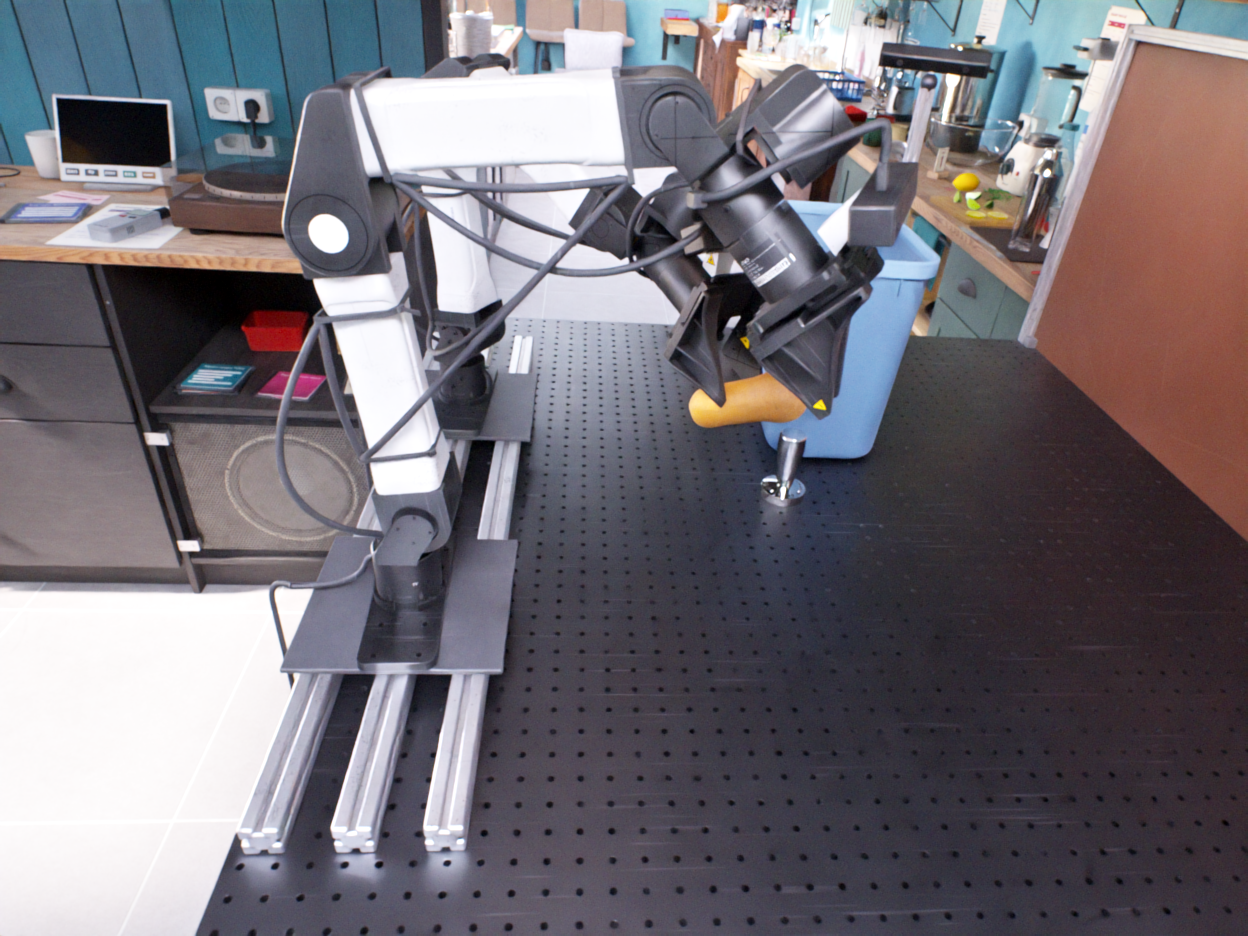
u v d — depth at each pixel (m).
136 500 1.944
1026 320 1.589
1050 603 0.940
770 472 1.133
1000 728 0.778
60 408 1.800
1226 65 1.133
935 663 0.844
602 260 4.620
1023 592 0.953
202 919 0.577
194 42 1.956
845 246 0.613
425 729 0.727
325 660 0.738
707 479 1.106
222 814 1.622
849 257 0.592
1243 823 0.708
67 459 1.871
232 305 2.286
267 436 1.914
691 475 1.112
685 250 0.815
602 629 0.850
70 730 1.759
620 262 4.614
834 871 0.643
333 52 1.987
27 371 1.748
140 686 1.871
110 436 1.846
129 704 1.827
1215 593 0.978
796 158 0.552
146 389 1.840
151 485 1.924
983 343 1.590
